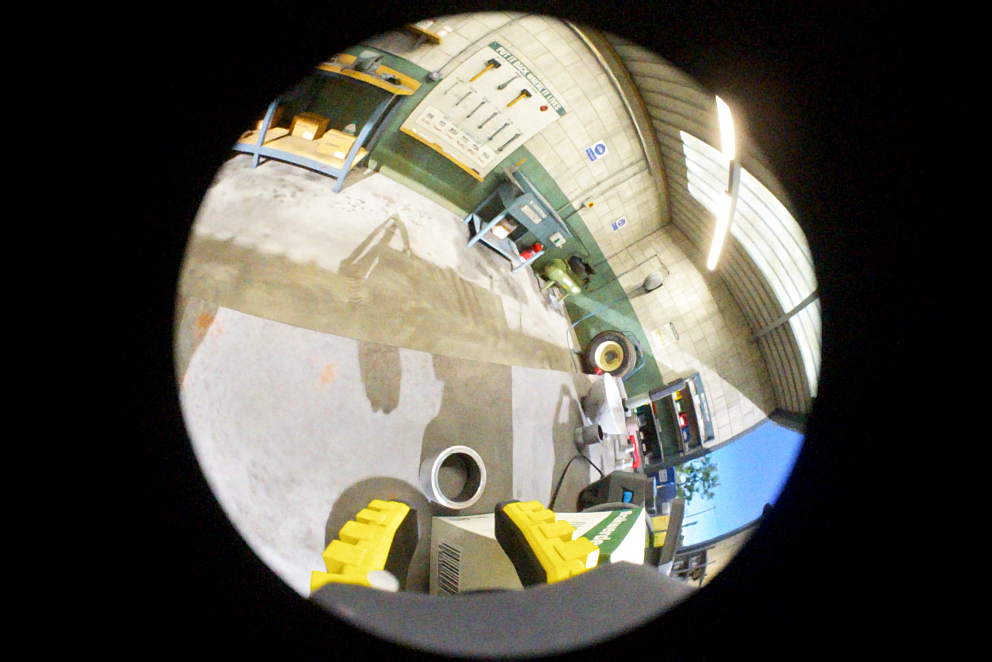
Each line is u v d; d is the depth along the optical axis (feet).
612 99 2.896
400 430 0.436
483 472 0.470
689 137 2.367
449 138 4.271
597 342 9.252
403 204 5.039
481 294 6.029
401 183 5.343
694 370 6.734
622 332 9.046
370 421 0.391
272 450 0.192
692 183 4.175
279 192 1.992
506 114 3.761
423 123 3.596
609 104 3.116
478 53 1.705
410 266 4.372
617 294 10.241
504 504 0.239
